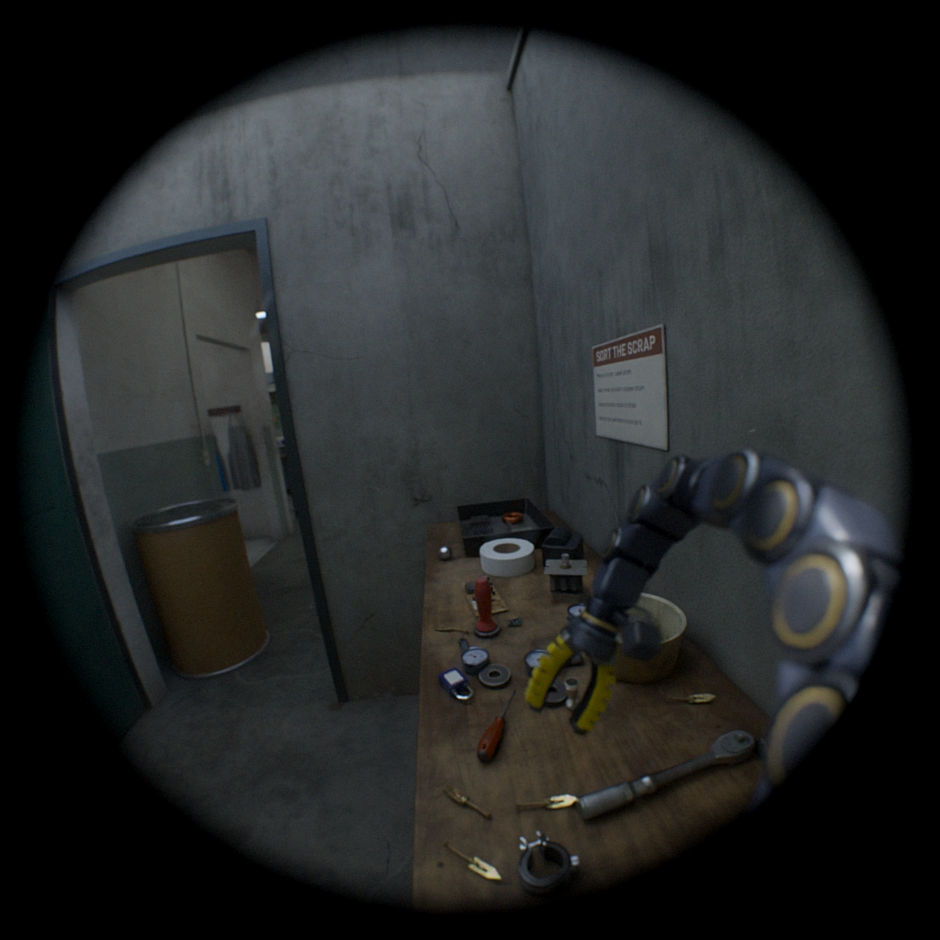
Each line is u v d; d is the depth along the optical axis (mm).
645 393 788
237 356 4112
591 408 1093
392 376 1540
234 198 1374
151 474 2314
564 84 898
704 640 667
